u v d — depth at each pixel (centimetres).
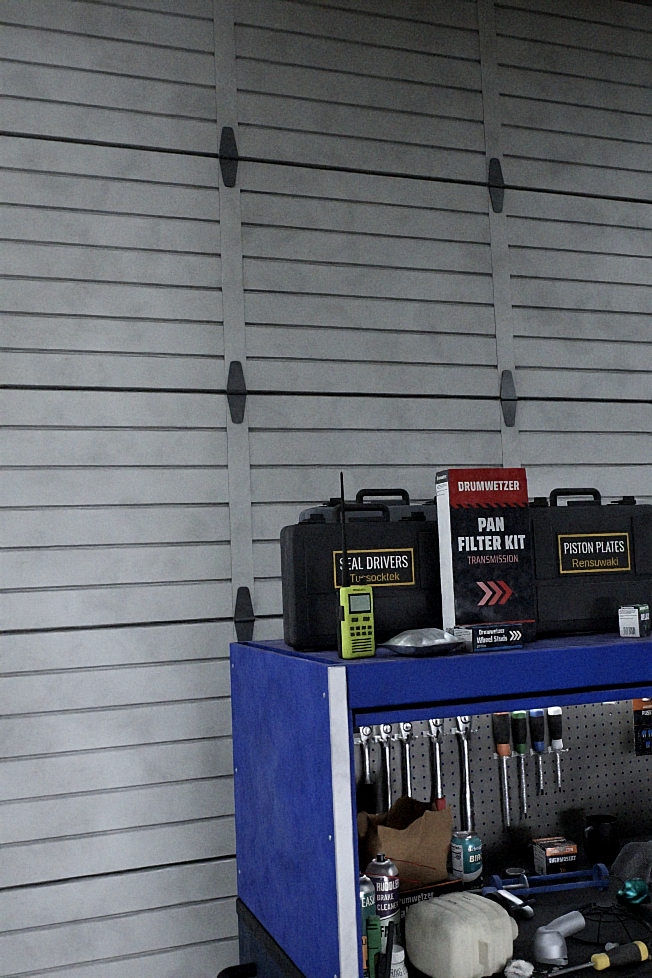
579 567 201.8
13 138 253.0
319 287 278.1
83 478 251.2
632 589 205.8
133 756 249.1
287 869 183.1
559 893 211.9
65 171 256.8
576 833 245.8
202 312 265.9
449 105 298.1
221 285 268.4
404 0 296.2
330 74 285.5
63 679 245.0
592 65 317.7
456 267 293.8
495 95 303.9
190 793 253.1
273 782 191.2
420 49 296.5
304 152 280.4
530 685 172.5
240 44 276.8
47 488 247.9
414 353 286.4
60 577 247.0
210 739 256.7
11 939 235.6
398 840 194.4
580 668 176.3
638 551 207.2
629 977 169.1
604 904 190.6
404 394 284.4
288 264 275.6
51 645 244.8
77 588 248.8
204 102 271.5
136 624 253.1
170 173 266.4
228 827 255.6
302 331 275.2
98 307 256.4
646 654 181.3
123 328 258.2
